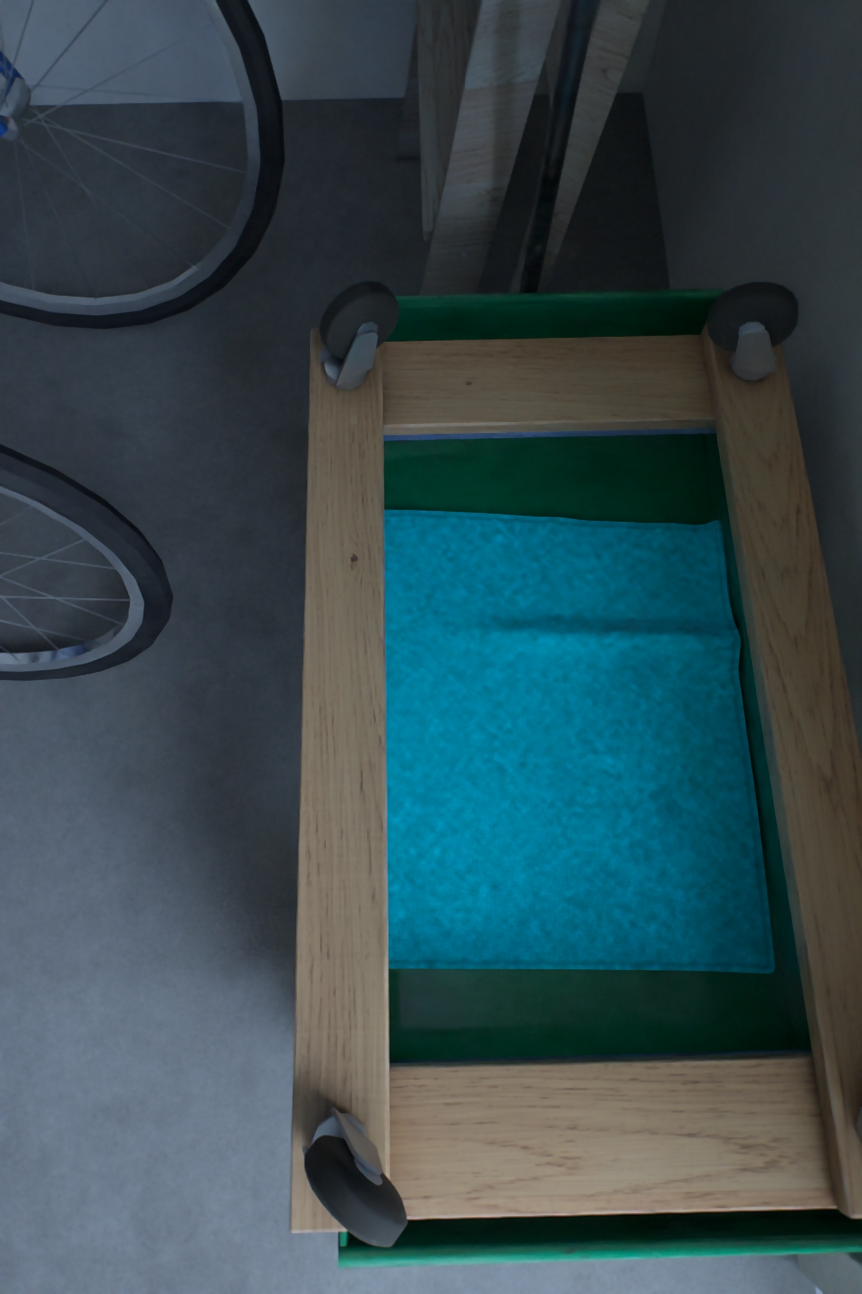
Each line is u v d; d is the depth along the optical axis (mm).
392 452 927
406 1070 622
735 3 1048
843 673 696
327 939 631
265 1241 926
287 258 1358
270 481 1228
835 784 667
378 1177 530
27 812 1076
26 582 1178
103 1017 999
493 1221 655
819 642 705
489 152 884
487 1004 747
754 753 804
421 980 754
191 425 1259
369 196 1399
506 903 771
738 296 708
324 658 702
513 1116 612
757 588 721
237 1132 960
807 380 879
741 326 731
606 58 817
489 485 914
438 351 826
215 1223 931
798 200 890
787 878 659
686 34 1234
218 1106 968
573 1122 611
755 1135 608
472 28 1094
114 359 1297
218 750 1101
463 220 964
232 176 1414
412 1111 614
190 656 1143
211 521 1208
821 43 833
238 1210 935
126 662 1140
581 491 911
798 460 760
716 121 1122
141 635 1014
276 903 1039
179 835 1066
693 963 753
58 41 1363
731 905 769
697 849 785
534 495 909
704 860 782
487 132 862
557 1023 742
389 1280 914
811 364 869
